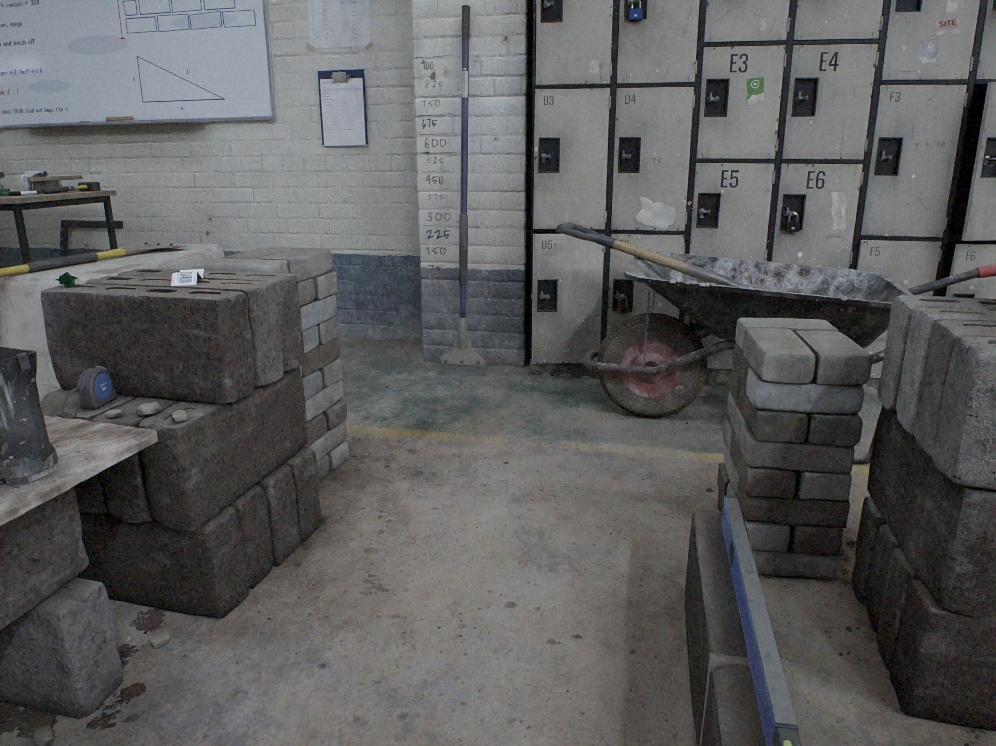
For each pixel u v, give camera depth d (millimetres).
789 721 784
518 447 2239
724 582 1146
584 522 1781
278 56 3241
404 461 2140
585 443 2267
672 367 2296
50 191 3145
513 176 2859
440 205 2957
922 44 2334
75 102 3511
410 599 1474
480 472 2064
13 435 988
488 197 2905
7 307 2349
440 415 2515
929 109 2386
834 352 1396
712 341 2769
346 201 3372
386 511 1840
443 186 2931
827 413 1424
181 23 3279
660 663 1283
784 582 1521
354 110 3222
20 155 3681
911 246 2514
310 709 1177
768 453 1464
